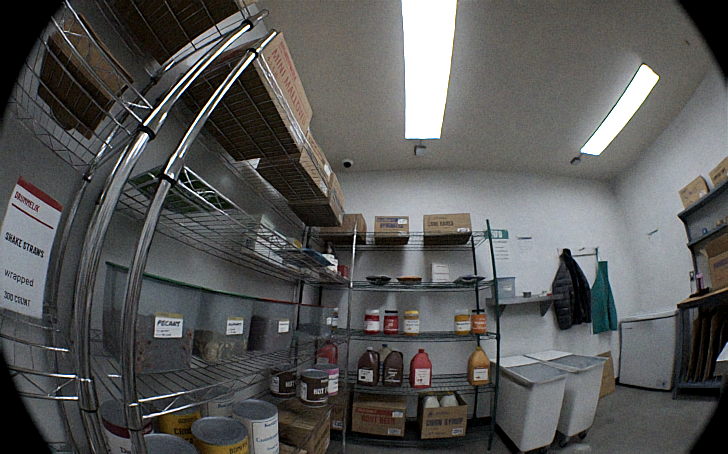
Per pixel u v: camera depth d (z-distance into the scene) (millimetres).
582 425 679
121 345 142
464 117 1634
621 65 637
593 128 1336
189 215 679
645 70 485
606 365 1231
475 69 1188
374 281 1668
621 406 724
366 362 1404
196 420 340
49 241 106
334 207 1354
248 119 634
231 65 454
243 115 611
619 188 1820
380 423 1237
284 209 1447
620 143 1339
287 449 677
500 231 2017
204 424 342
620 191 1807
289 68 637
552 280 1752
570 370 915
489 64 1123
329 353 1584
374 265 2075
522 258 1885
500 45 963
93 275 119
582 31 604
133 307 171
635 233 1568
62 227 188
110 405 181
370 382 1339
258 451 413
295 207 1299
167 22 246
